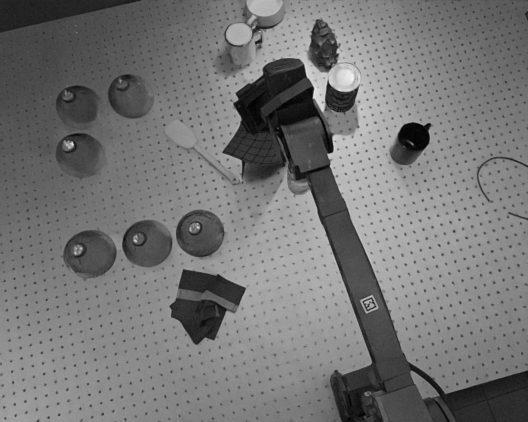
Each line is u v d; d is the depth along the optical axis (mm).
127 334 1009
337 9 1248
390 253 1054
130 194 1102
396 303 1022
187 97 1176
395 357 468
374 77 1186
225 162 1123
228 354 995
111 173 1118
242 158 971
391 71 1190
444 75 1185
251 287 1036
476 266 1055
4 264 1057
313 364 987
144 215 1087
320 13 1244
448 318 1012
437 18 1236
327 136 566
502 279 1043
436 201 1089
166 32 1233
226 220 1081
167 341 1004
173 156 1129
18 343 1007
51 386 981
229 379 981
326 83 1183
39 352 1001
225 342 1002
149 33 1233
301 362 989
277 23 1227
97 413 964
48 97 1180
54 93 1184
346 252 512
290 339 1003
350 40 1219
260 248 1061
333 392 936
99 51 1218
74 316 1022
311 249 1059
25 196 1104
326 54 1151
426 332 1004
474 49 1207
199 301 1008
